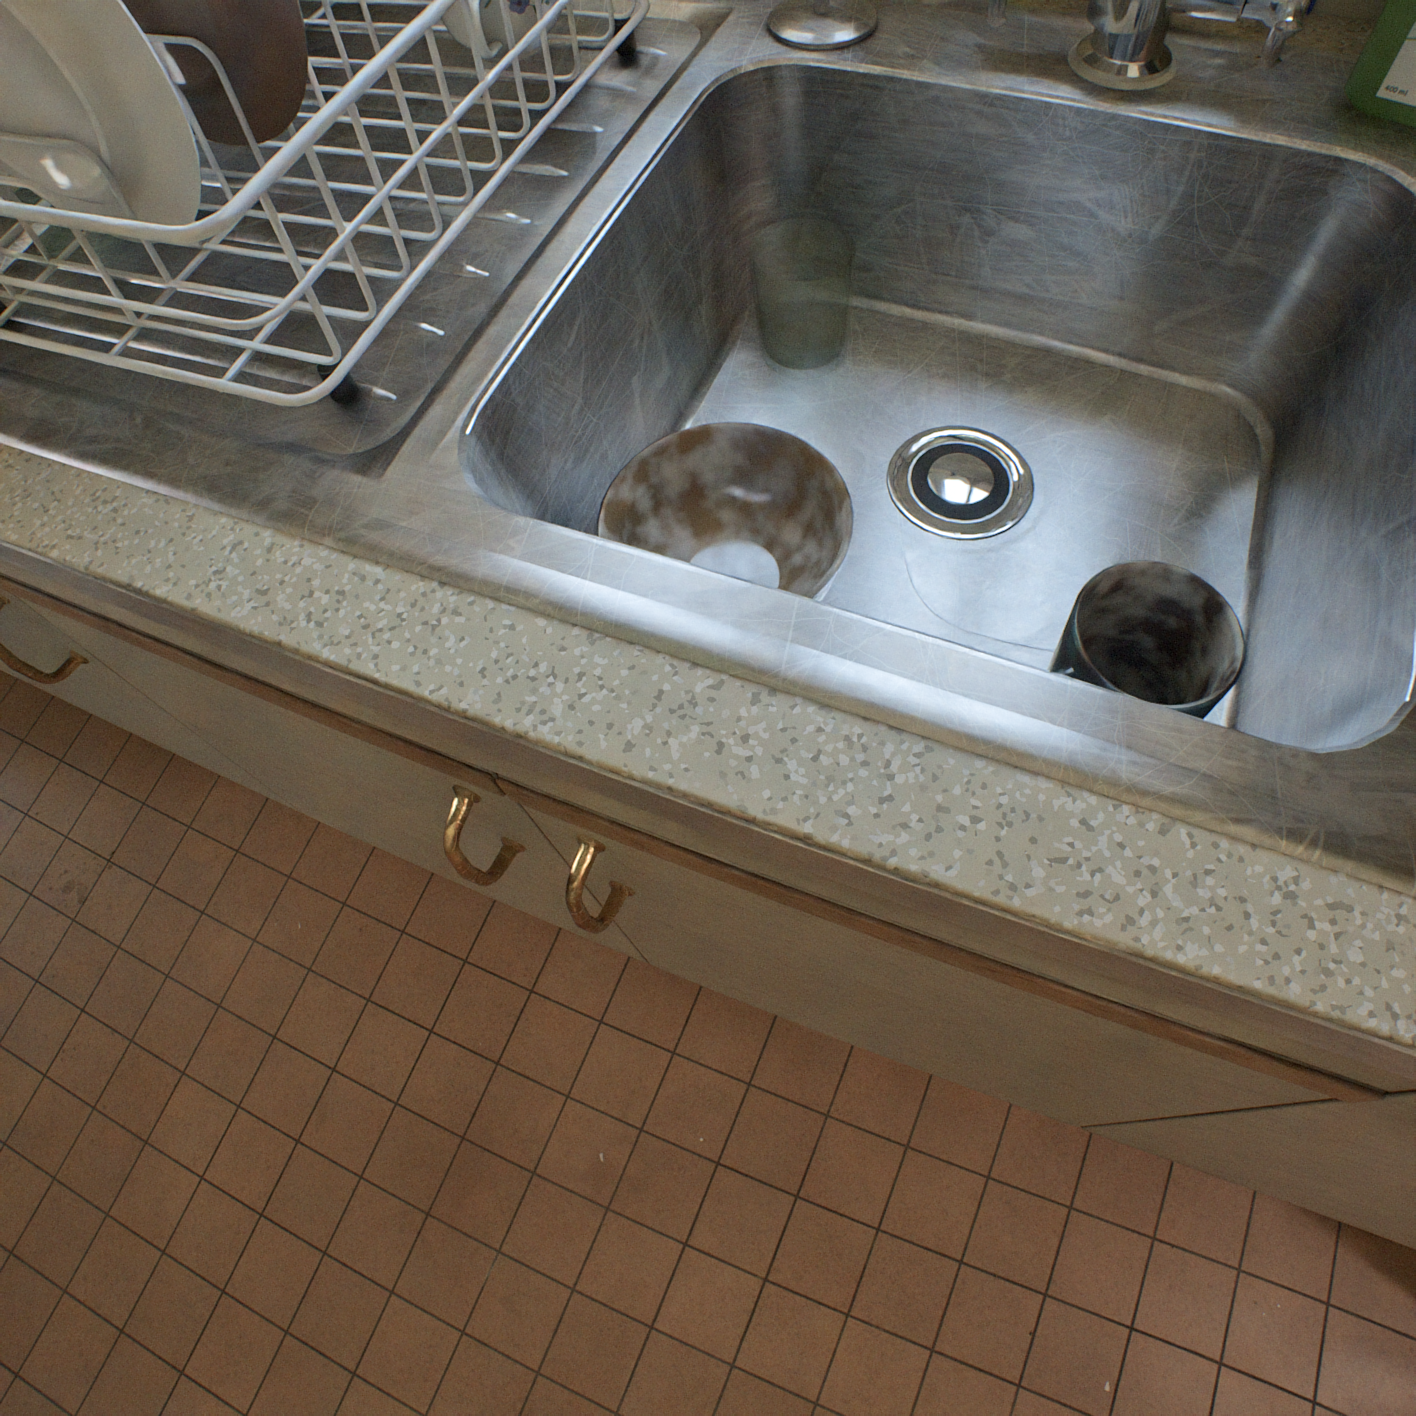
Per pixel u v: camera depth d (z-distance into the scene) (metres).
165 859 1.314
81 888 1.306
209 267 0.494
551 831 0.619
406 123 0.381
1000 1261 0.989
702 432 0.525
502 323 0.432
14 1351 1.030
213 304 0.478
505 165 0.460
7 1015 1.226
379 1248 1.055
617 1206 1.057
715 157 0.546
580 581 0.360
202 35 0.425
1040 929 0.293
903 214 0.579
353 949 1.228
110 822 1.351
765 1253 1.019
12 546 0.415
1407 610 0.330
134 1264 1.065
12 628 0.887
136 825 1.344
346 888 1.268
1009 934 0.310
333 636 0.364
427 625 0.361
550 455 0.478
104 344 0.475
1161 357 0.586
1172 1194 0.999
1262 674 0.461
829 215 0.601
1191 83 0.476
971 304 0.615
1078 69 0.488
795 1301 0.992
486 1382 0.980
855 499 0.571
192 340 0.466
